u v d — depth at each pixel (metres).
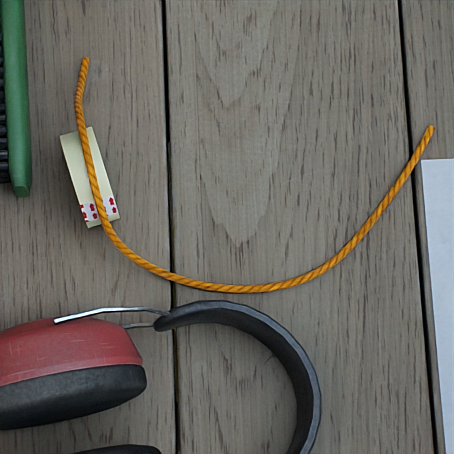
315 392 0.689
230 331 0.731
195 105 0.764
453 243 0.743
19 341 0.651
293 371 0.706
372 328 0.731
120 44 0.774
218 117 0.763
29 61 0.771
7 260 0.741
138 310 0.677
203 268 0.740
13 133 0.722
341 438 0.716
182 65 0.771
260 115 0.763
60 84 0.768
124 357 0.665
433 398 0.724
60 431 0.717
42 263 0.741
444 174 0.753
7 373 0.645
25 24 0.777
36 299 0.735
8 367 0.646
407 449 0.715
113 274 0.739
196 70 0.770
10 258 0.741
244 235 0.745
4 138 0.724
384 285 0.738
